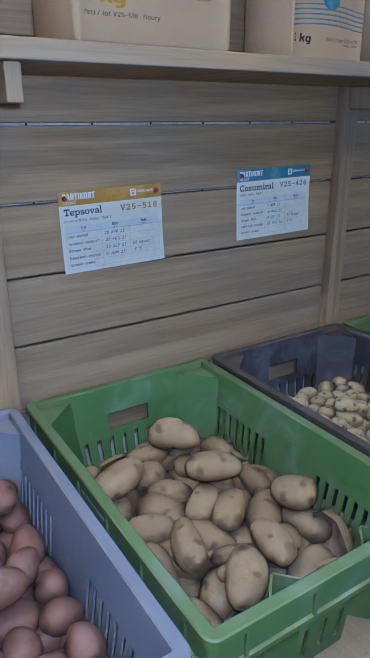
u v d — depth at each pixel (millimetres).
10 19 864
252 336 1343
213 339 1280
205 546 785
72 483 874
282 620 623
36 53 648
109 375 1156
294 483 902
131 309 1138
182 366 1188
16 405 1036
